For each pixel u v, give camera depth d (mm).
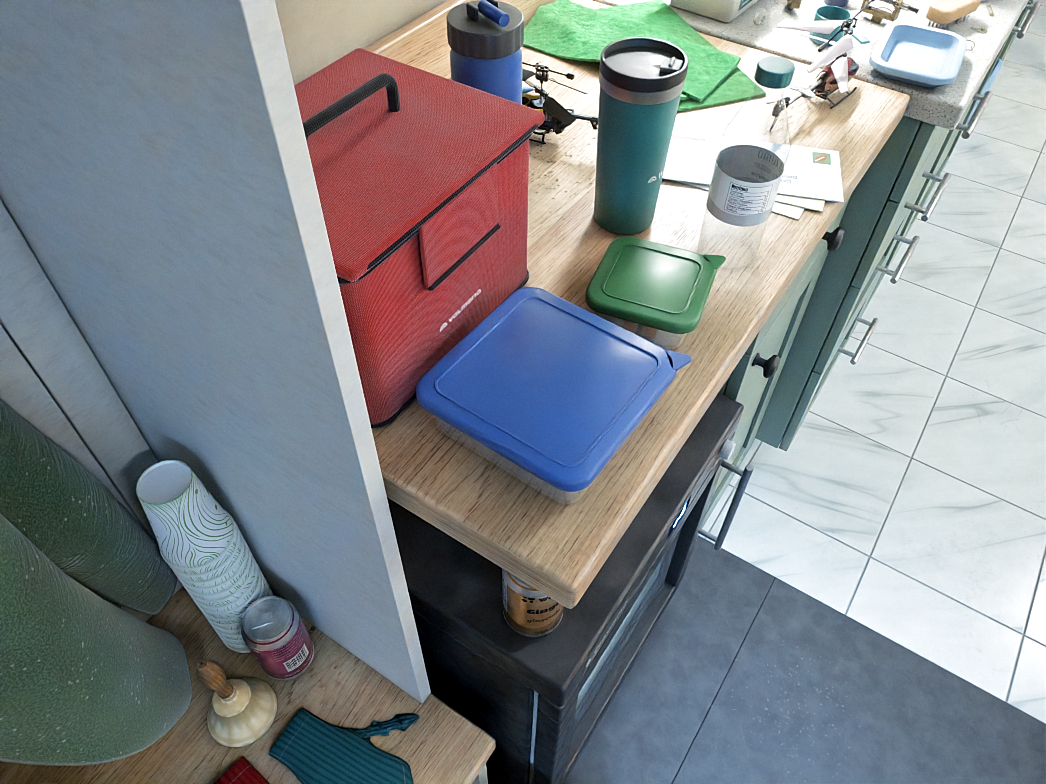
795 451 1793
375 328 588
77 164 508
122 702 740
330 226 551
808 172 918
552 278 796
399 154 611
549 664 823
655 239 840
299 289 448
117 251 566
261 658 911
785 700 1427
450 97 668
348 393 513
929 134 1089
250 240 443
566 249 826
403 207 567
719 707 1417
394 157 608
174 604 1039
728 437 1054
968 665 1476
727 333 750
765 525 1665
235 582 880
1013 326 2072
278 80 352
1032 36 3165
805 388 1519
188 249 496
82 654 677
